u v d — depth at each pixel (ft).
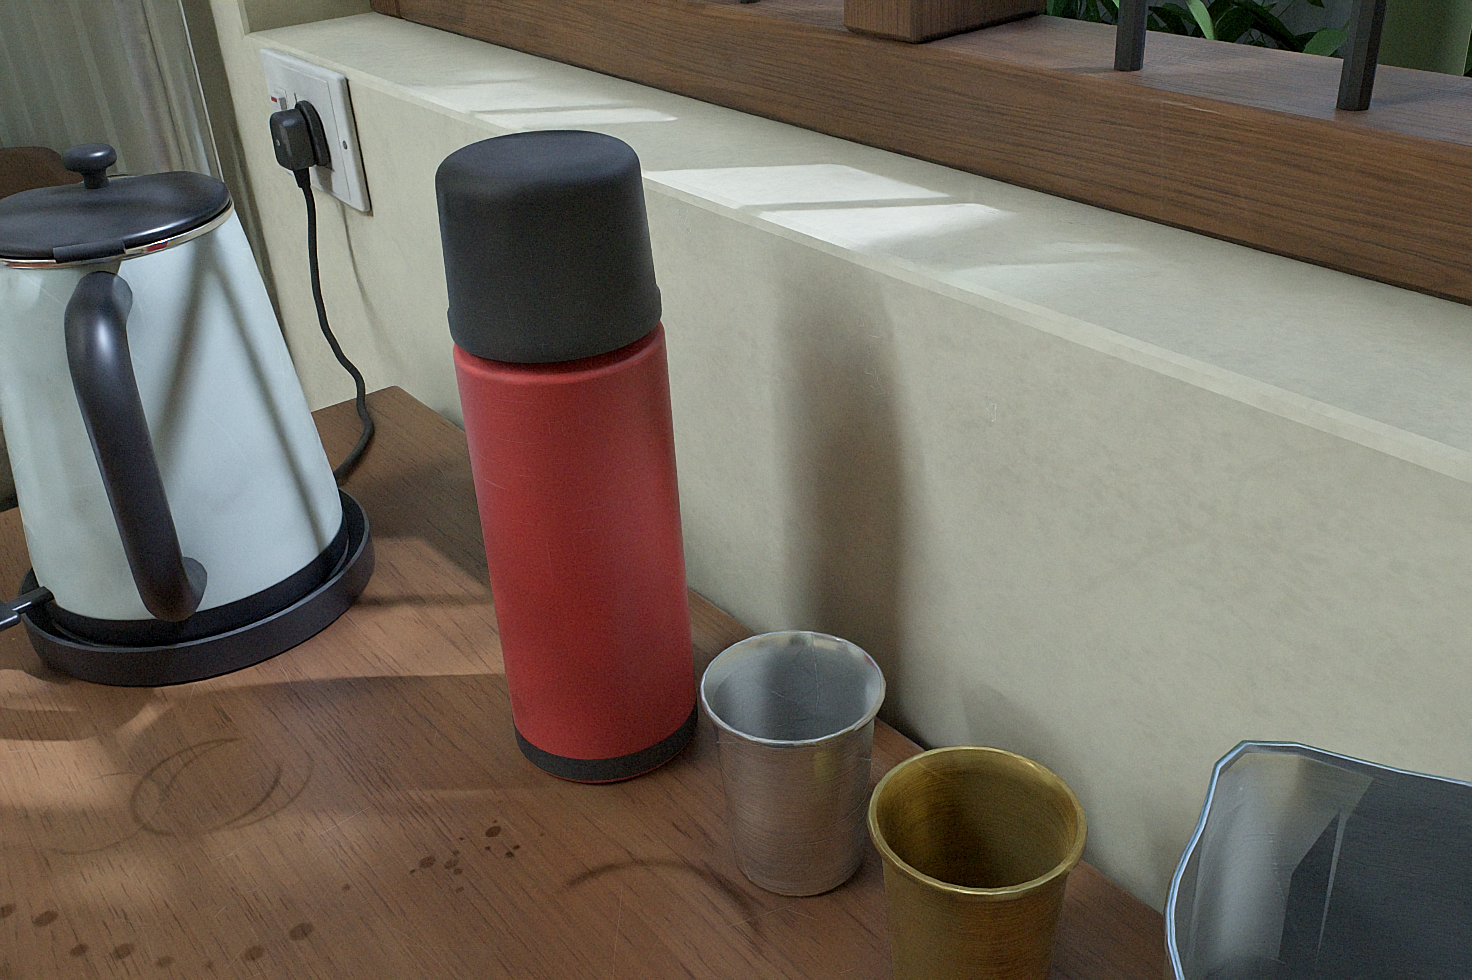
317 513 2.388
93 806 2.018
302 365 4.067
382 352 3.500
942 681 2.075
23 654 2.371
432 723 2.145
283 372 2.315
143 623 2.250
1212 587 1.596
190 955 1.761
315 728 2.147
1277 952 1.203
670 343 2.370
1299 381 1.468
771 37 2.423
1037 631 1.865
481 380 1.717
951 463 1.889
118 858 1.921
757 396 2.212
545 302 1.644
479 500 1.855
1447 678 1.395
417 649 2.320
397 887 1.843
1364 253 1.683
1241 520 1.531
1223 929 1.174
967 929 1.455
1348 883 1.148
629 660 1.905
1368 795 1.104
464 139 2.730
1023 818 1.603
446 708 2.176
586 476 1.754
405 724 2.146
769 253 2.057
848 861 1.788
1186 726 1.705
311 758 2.085
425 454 2.943
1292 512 1.474
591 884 1.828
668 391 1.829
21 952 1.782
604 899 1.803
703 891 1.806
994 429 1.798
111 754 2.122
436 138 2.829
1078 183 1.993
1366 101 1.700
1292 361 1.512
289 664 2.302
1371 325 1.584
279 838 1.938
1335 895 1.158
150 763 2.096
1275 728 1.594
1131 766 1.808
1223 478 1.531
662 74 2.722
